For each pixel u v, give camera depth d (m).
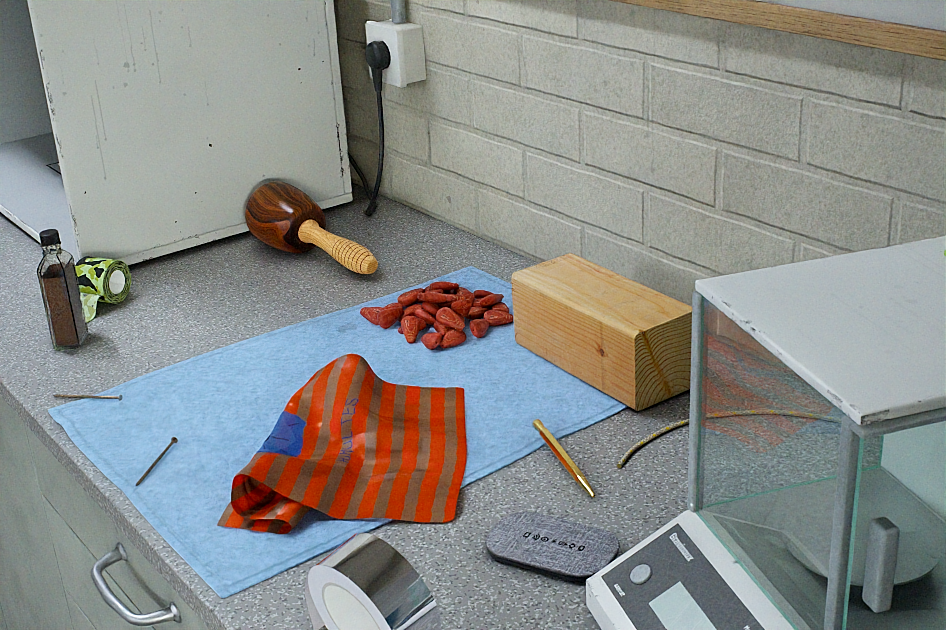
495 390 1.311
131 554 1.235
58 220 1.809
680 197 1.379
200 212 1.713
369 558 0.886
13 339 1.497
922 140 1.106
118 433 1.270
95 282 1.550
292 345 1.436
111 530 1.271
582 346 1.294
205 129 1.679
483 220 1.706
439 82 1.693
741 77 1.256
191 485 1.172
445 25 1.642
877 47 1.094
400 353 1.402
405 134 1.803
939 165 1.099
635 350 1.220
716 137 1.308
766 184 1.271
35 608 1.764
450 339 1.405
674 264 1.420
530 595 0.998
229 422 1.279
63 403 1.340
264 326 1.493
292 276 1.630
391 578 0.878
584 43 1.432
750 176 1.286
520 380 1.328
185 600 1.055
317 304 1.543
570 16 1.437
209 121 1.679
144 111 1.618
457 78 1.656
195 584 1.035
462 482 1.152
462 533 1.082
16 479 1.595
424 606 0.884
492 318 1.449
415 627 0.880
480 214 1.708
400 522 1.102
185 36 1.620
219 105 1.680
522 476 1.160
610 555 1.026
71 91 1.552
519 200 1.625
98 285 1.549
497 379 1.333
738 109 1.272
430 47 1.686
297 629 0.975
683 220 1.386
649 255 1.450
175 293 1.599
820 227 1.231
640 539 1.059
